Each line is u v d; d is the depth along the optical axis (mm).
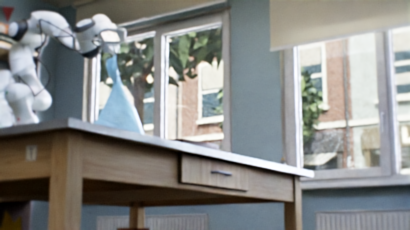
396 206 3862
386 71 4088
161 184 2298
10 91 2961
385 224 3828
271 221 4302
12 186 2857
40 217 5363
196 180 2466
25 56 3107
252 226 4375
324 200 4120
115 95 2658
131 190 2493
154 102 5095
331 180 4173
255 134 4478
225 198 3533
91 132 1964
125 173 2130
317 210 4135
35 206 5328
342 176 4114
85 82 5500
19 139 2035
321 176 4193
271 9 4445
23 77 3080
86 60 5540
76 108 5486
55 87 5668
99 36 2855
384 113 4022
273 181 3082
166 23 5165
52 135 1955
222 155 2569
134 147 2186
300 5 4322
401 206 3846
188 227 4598
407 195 3837
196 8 4945
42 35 3156
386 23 3968
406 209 3773
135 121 2632
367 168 4032
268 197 3019
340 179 4141
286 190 3198
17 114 3000
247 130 4519
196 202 3633
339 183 3989
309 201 4176
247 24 4663
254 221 4373
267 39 4549
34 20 3061
